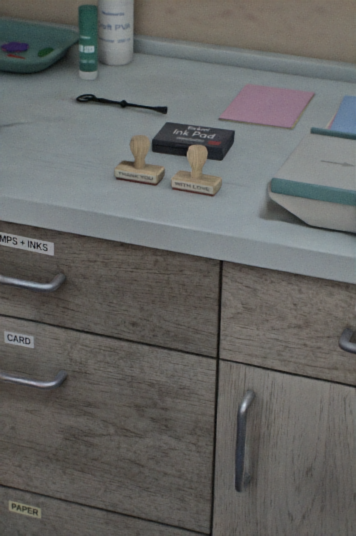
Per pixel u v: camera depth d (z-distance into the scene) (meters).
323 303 1.811
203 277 1.855
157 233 1.827
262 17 2.298
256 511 1.988
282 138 2.063
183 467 1.998
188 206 1.861
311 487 1.939
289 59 2.287
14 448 2.087
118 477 2.045
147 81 2.253
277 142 2.050
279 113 2.136
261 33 2.310
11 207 1.885
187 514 2.032
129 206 1.857
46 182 1.917
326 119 2.129
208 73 2.289
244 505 1.991
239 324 1.867
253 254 1.793
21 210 1.882
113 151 2.011
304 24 2.279
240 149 2.026
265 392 1.899
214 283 1.853
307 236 1.792
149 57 2.349
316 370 1.857
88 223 1.856
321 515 1.954
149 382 1.955
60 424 2.039
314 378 1.867
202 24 2.338
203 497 2.009
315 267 1.771
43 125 2.089
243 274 1.833
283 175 1.819
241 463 1.911
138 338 1.930
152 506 2.047
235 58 2.316
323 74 2.277
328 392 1.866
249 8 2.299
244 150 2.023
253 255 1.794
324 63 2.274
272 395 1.897
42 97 2.185
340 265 1.759
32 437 2.067
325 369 1.852
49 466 2.080
